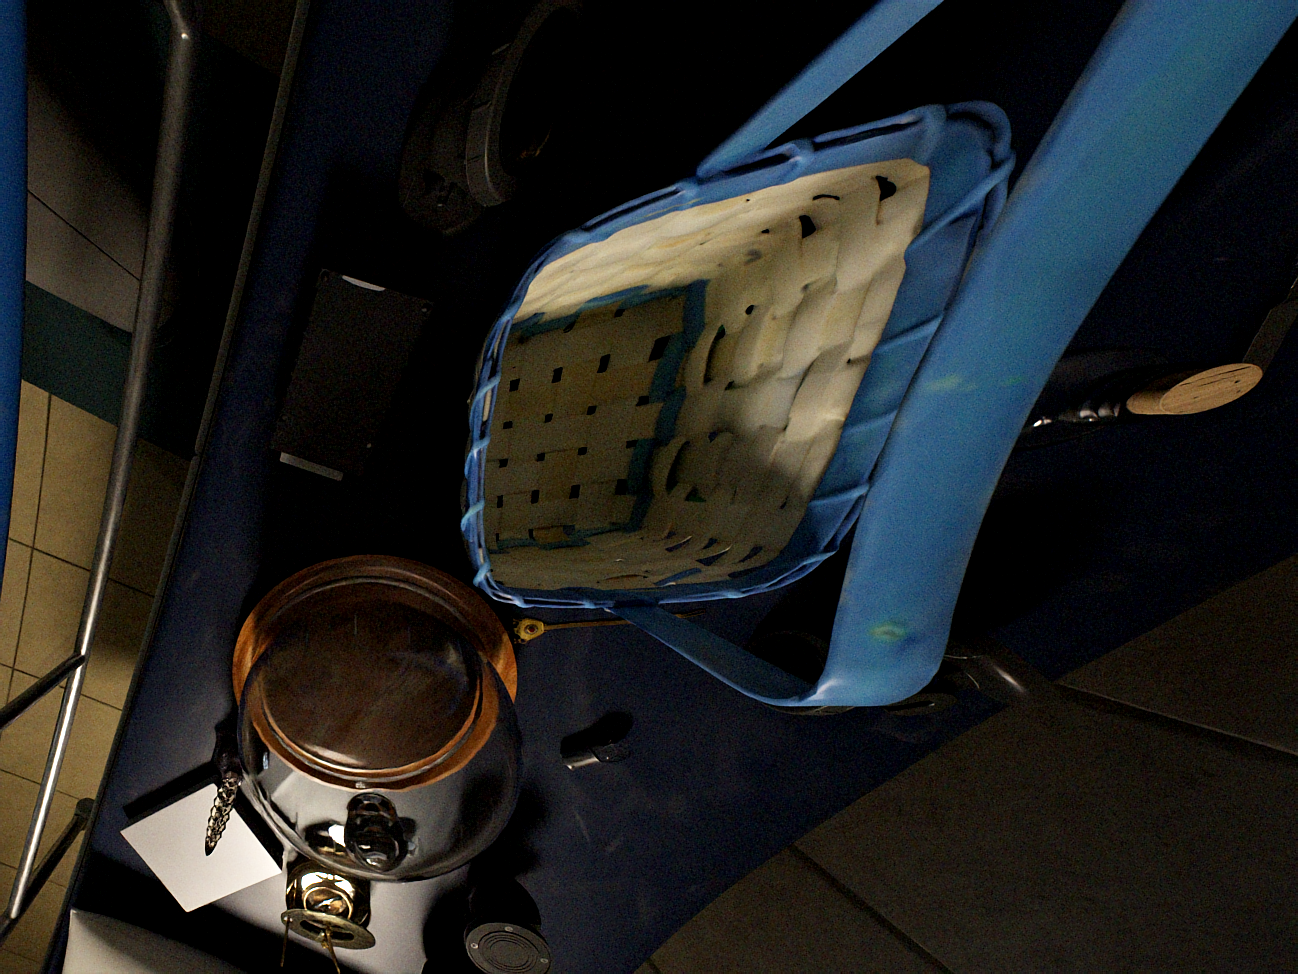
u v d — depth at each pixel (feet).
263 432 1.349
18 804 5.879
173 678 1.700
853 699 0.648
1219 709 1.429
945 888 1.599
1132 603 1.228
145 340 1.150
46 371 3.009
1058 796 1.523
